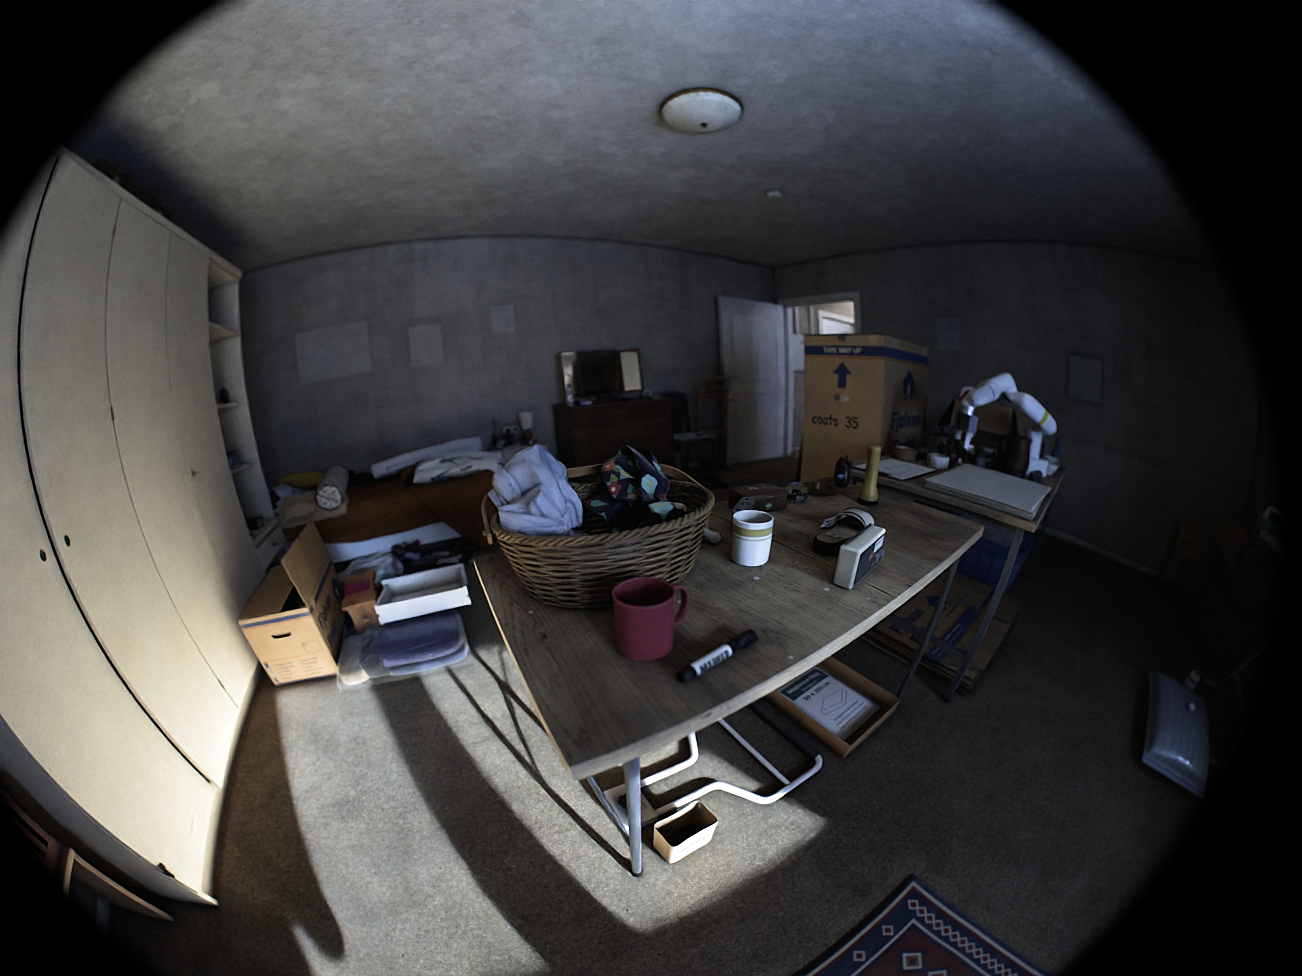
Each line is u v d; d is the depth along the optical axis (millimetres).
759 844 715
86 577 415
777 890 575
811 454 2139
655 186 2018
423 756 1040
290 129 713
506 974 398
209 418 1203
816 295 3591
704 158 1599
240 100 385
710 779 946
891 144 1041
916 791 728
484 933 502
